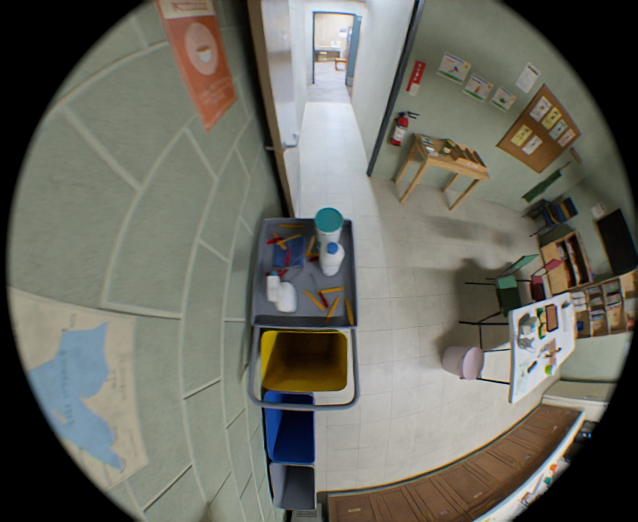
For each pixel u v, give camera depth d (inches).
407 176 78.49
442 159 48.66
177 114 8.69
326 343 50.33
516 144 40.80
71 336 2.65
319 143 89.87
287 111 32.68
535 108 21.20
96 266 4.78
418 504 20.26
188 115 10.00
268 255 31.46
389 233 71.05
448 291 63.51
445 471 31.86
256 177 30.96
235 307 24.22
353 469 39.12
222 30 7.63
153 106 6.05
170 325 10.93
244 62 15.15
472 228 75.13
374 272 65.27
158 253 10.05
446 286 64.21
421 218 74.65
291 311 26.63
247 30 11.42
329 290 29.64
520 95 21.18
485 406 45.18
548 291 64.34
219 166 17.62
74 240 3.29
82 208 3.53
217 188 18.06
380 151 65.77
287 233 33.02
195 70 7.98
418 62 27.43
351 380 52.41
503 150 46.86
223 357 19.10
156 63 4.08
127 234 7.01
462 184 76.53
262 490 17.67
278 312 28.26
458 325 58.77
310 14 58.47
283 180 39.37
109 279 5.76
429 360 54.45
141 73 3.57
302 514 24.72
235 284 24.55
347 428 46.05
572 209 43.13
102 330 4.72
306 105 109.62
